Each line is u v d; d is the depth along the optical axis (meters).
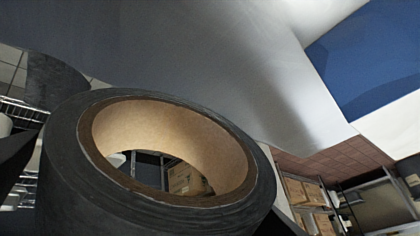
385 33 0.136
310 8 0.148
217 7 0.136
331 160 3.103
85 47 0.143
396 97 0.122
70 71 0.093
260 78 0.194
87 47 0.144
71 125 0.061
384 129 0.150
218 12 0.139
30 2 0.117
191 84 0.186
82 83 0.090
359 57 0.143
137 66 0.162
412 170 3.485
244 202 0.061
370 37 0.142
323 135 0.309
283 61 0.182
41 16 0.124
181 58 0.163
